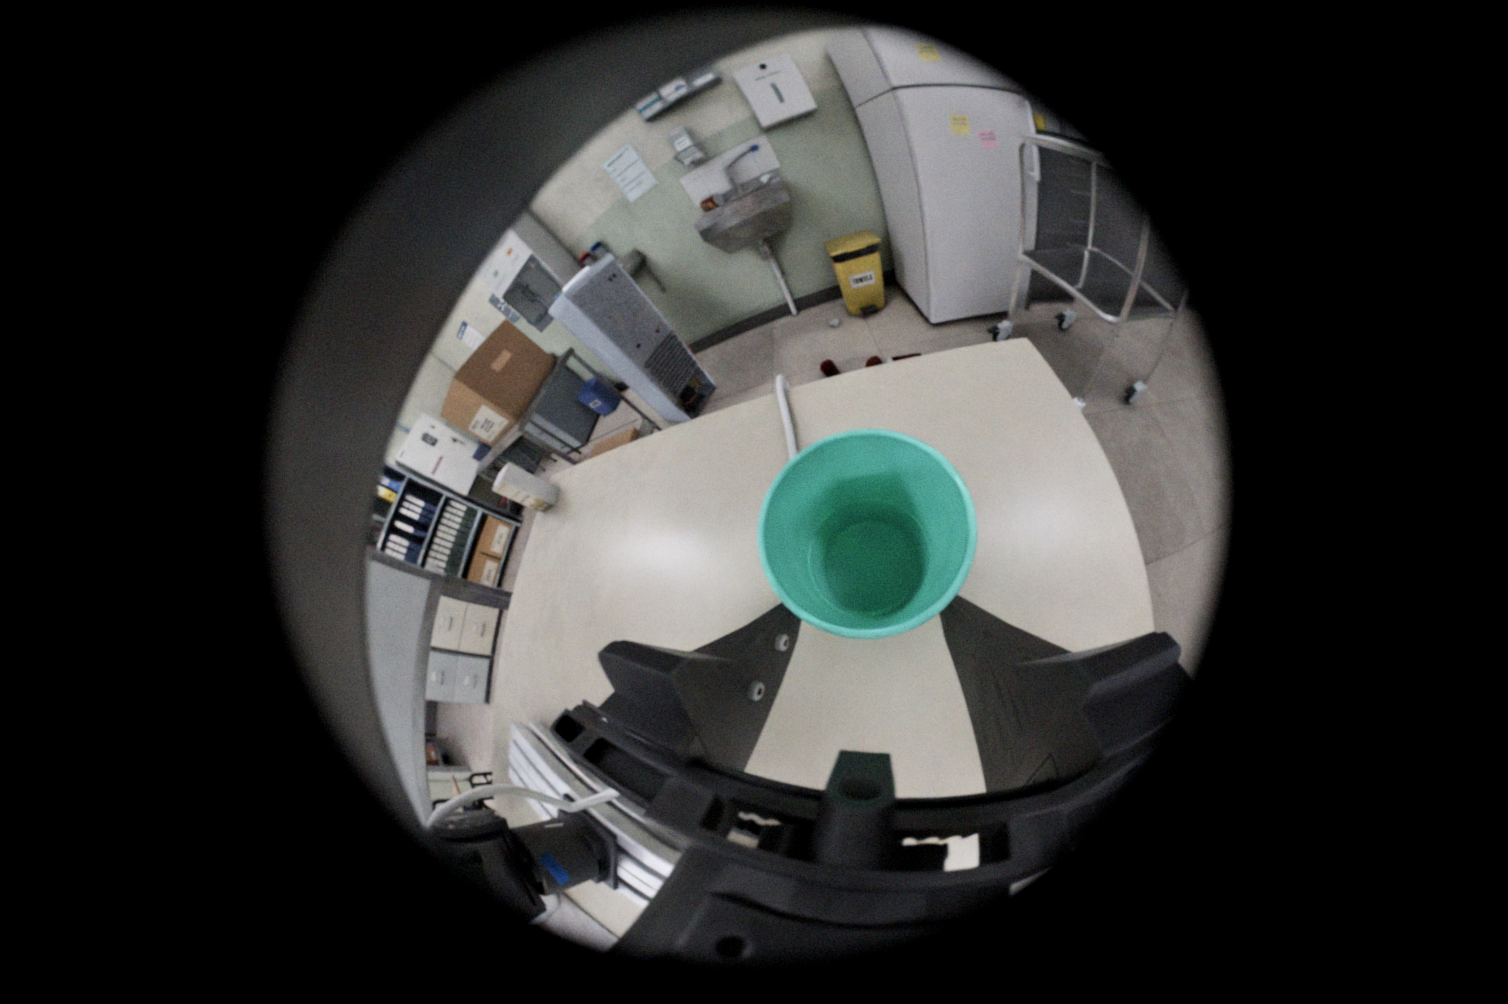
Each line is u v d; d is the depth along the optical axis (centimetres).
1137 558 6.7
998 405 15.8
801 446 22.9
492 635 168.4
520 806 16.4
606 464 38.1
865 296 126.4
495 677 152.6
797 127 66.7
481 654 158.6
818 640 15.4
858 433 9.7
